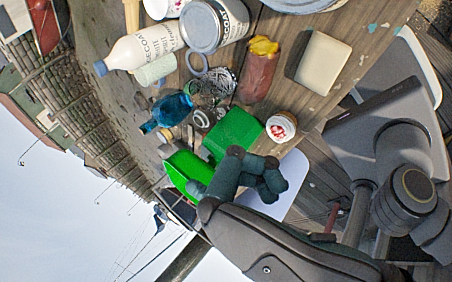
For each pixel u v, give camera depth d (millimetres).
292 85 306
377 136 307
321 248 56
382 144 269
